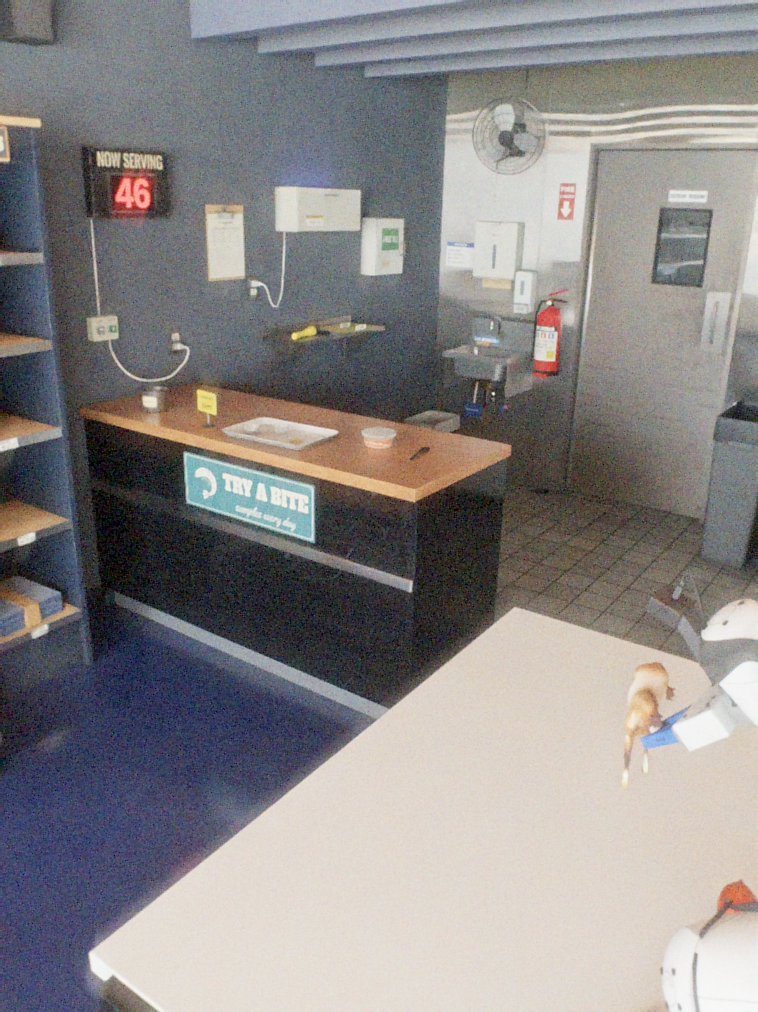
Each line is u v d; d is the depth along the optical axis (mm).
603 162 4509
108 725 2767
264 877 1230
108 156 3066
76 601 3046
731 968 633
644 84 4234
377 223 4432
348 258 4462
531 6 2879
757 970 621
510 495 5103
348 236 4421
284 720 2824
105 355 3322
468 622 2907
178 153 3392
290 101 3848
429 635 2680
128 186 3165
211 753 2642
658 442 4758
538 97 4575
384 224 4485
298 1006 1026
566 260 4741
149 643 3293
